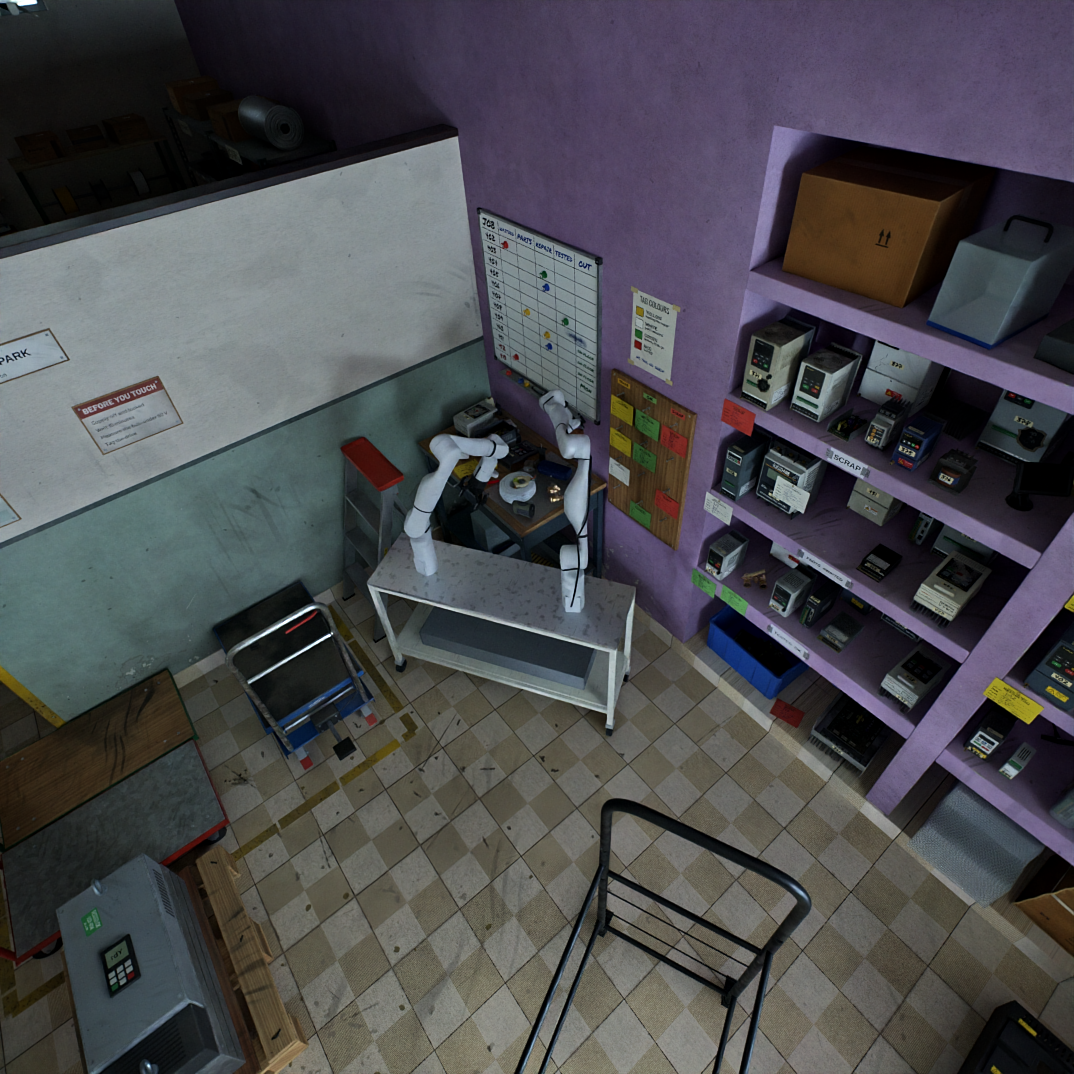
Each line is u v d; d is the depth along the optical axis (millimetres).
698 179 1865
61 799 2735
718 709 3030
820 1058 2116
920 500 1780
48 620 2703
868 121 1441
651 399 2468
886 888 2454
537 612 2635
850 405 2071
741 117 1673
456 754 2957
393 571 2851
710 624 3049
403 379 3174
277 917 2524
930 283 1697
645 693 3116
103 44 4560
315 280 2647
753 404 2110
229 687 3297
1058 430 1682
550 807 2757
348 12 2918
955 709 2024
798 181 1797
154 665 3150
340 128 3523
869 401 2080
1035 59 1174
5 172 4593
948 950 2301
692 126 1799
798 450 2184
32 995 2391
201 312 2442
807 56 1478
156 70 4808
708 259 1970
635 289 2283
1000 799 2049
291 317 2666
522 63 2206
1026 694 1799
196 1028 1921
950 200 1504
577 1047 2178
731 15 1571
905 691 2193
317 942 2453
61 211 4896
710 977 2292
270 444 2911
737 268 1901
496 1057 2174
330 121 3580
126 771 2807
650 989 2279
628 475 2828
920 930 2350
